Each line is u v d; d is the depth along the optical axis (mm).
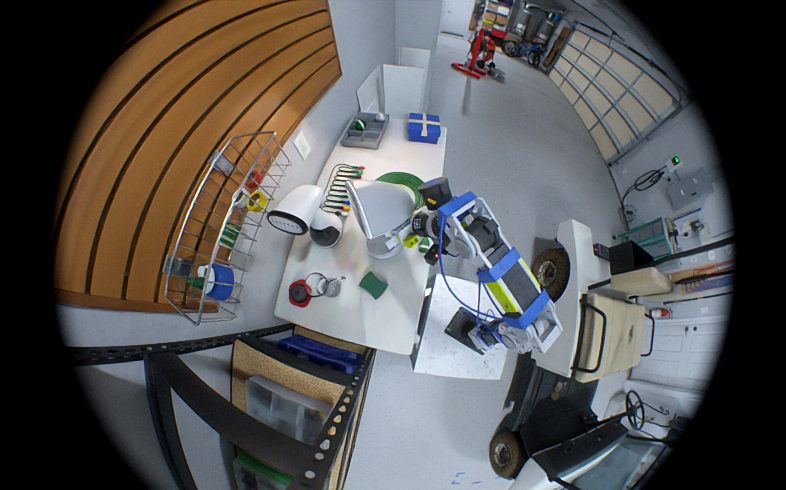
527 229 1501
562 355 744
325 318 616
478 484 815
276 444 136
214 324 345
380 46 859
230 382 368
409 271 660
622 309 607
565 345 751
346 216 715
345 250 680
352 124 826
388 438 1044
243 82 230
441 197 316
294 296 634
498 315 664
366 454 989
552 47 2234
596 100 1644
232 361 389
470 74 2298
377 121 824
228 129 271
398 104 1180
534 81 2635
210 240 308
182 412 163
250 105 298
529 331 226
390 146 813
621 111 1118
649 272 323
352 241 689
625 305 612
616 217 1597
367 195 354
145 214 137
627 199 1522
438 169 777
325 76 512
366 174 767
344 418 250
